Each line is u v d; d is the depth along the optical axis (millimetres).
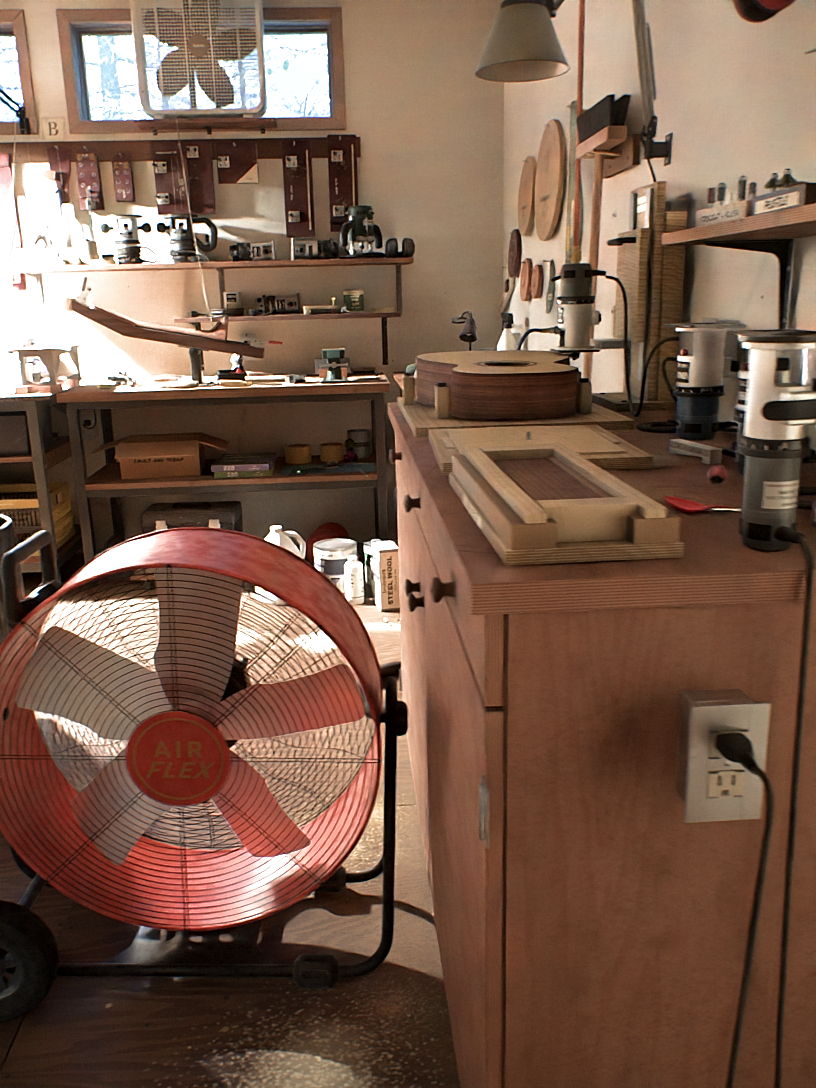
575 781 891
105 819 1617
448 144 3961
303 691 1542
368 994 1541
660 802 904
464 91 3910
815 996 978
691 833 915
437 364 1904
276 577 1461
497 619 844
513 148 3764
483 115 3940
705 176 1827
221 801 1629
